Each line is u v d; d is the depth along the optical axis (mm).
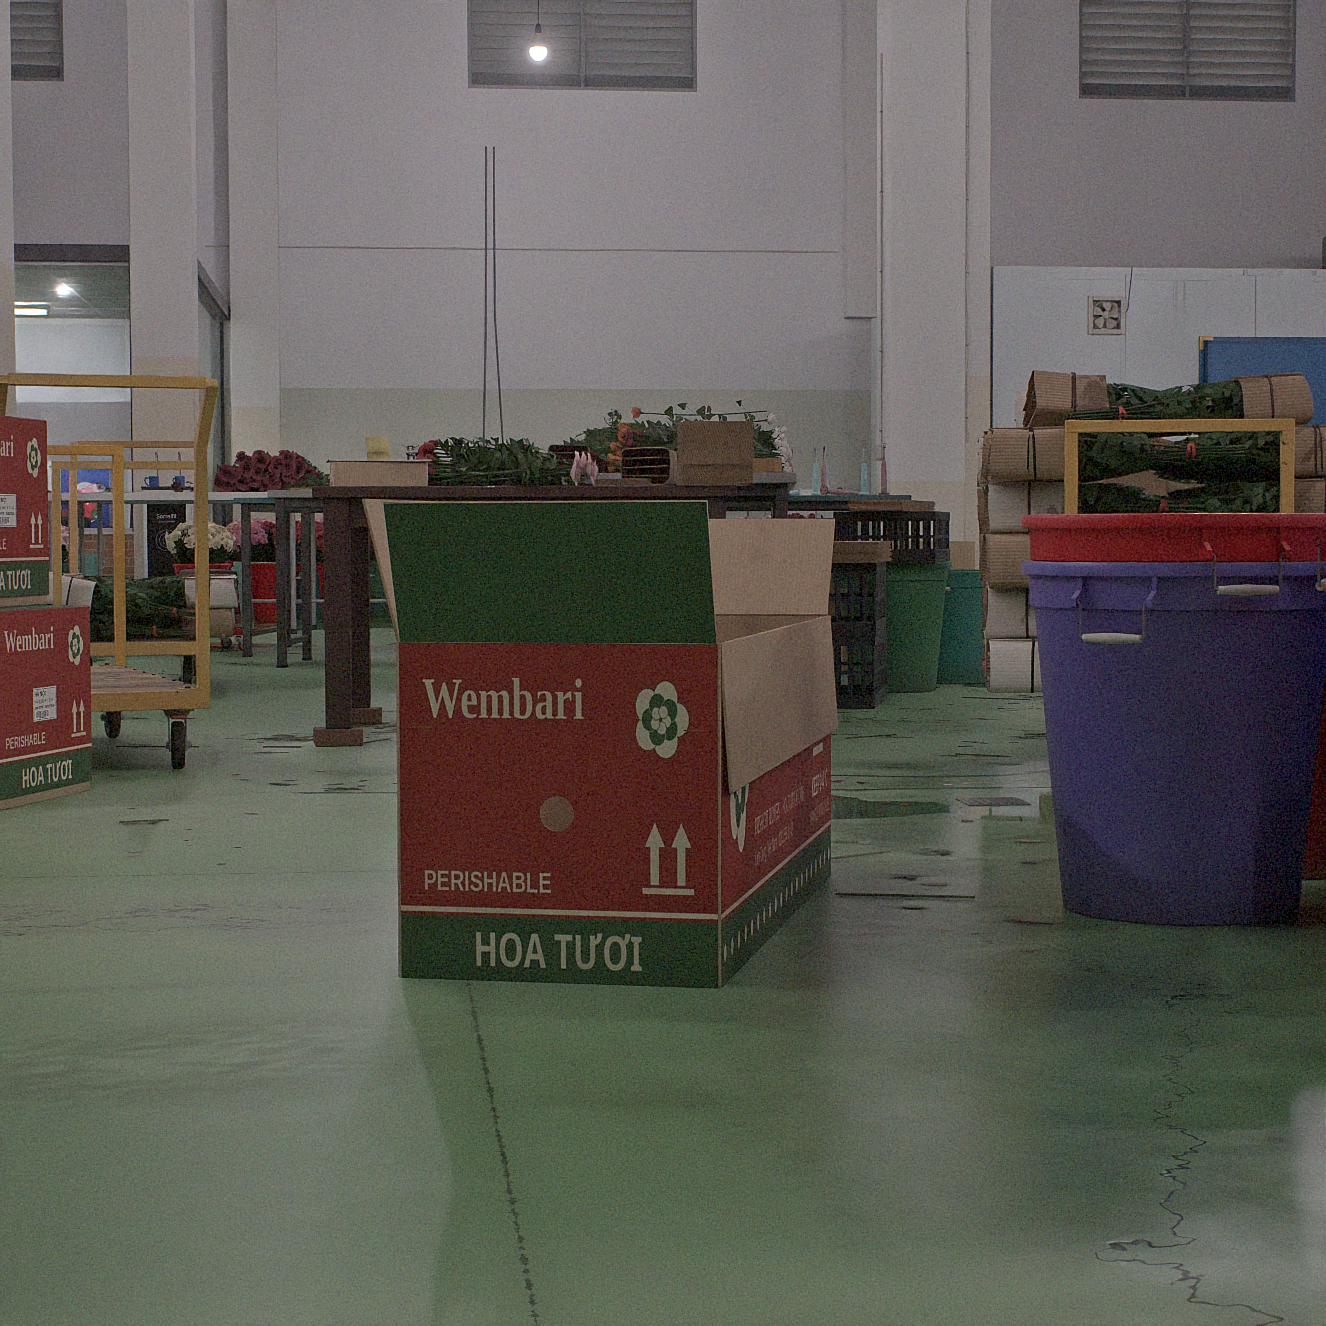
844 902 4070
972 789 5836
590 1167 2380
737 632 4390
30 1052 2916
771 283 26162
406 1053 2904
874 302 26095
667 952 3319
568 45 25912
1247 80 26742
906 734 7414
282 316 25603
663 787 3309
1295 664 3802
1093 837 3876
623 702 3314
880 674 8735
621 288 25985
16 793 5518
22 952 3612
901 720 7915
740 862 3446
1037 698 8951
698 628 3281
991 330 20756
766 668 3636
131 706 6281
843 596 9022
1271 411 6155
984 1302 1960
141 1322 1918
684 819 3305
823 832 4284
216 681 10169
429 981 3368
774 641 3725
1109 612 3796
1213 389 6147
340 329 25677
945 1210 2226
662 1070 2807
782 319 26194
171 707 6319
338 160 25590
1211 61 26740
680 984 3318
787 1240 2133
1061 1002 3203
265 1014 3141
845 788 5868
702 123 25996
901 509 9101
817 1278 2025
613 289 25976
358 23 25544
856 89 25962
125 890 4235
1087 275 20750
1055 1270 2044
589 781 3329
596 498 7098
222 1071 2810
